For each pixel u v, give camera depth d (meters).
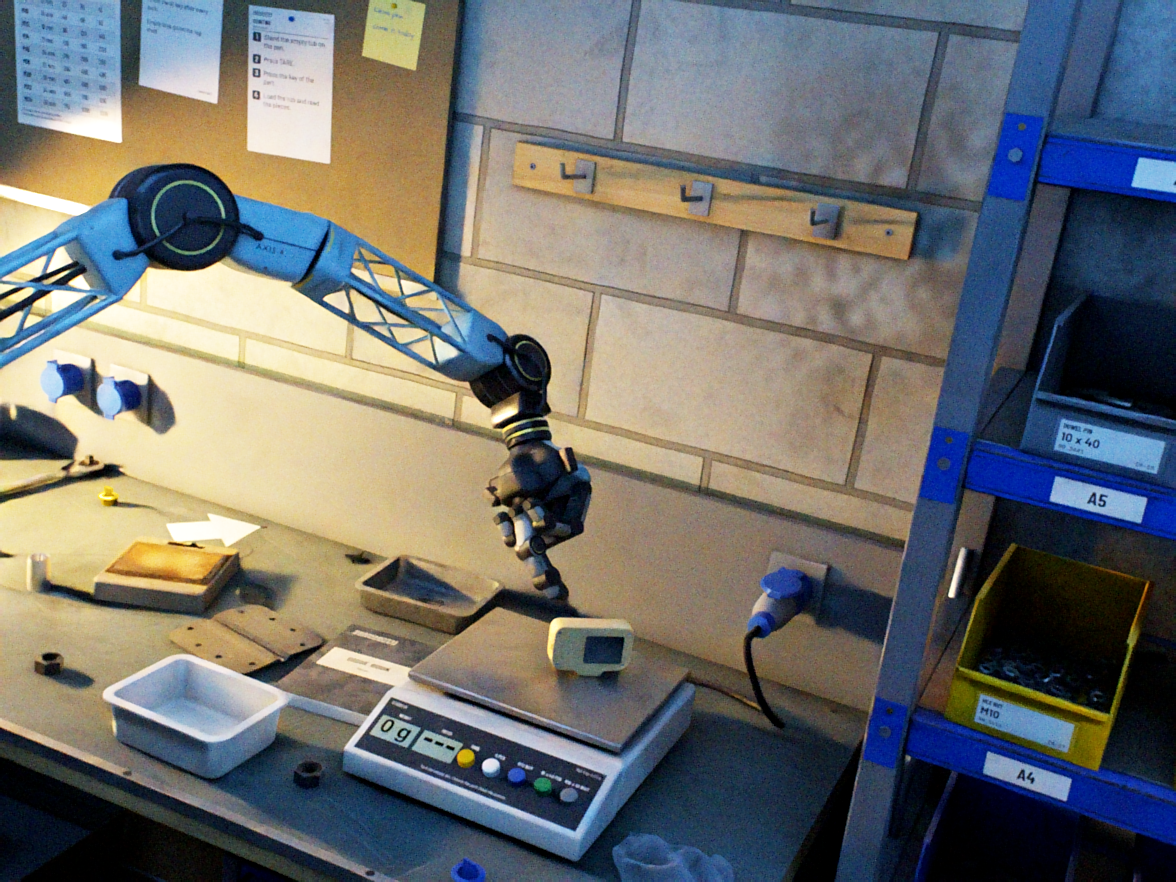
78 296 2.333
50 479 2.280
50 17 2.194
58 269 1.456
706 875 1.437
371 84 1.981
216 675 1.655
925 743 1.425
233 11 2.050
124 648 1.797
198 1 2.071
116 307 2.304
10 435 2.449
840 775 1.718
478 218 1.978
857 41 1.699
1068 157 1.237
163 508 2.244
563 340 1.966
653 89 1.822
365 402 2.130
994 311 1.290
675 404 1.916
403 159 1.988
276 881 1.519
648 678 1.695
